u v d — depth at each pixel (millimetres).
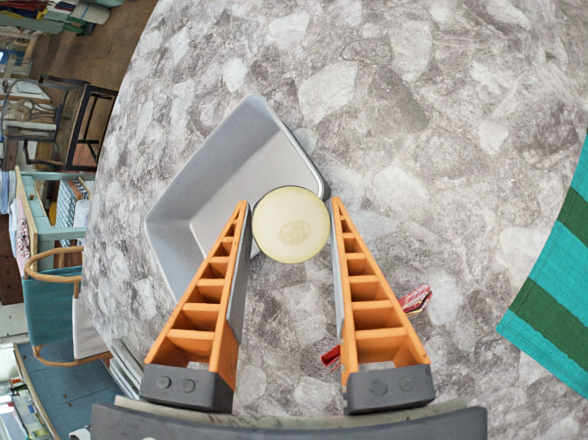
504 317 231
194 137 426
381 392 76
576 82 169
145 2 1885
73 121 1543
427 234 273
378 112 291
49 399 1625
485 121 235
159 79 475
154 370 85
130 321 555
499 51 215
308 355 345
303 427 78
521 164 219
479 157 242
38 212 1274
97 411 69
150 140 486
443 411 75
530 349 213
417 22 256
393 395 76
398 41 271
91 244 636
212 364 87
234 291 112
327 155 323
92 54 2416
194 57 427
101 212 596
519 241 224
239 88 381
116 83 2032
